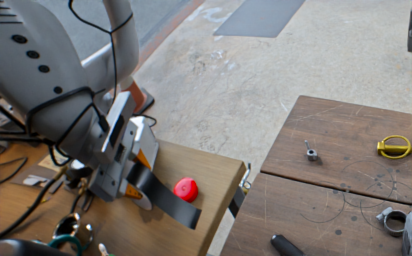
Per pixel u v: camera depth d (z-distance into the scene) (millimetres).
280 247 425
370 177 519
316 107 609
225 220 1403
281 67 2068
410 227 379
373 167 531
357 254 442
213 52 2189
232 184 601
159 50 2256
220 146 1662
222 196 579
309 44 2228
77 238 424
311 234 457
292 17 2464
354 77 2016
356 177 519
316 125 582
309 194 497
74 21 2969
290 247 425
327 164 532
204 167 617
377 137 569
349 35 2303
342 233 460
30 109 222
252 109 1833
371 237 458
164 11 2730
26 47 217
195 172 608
